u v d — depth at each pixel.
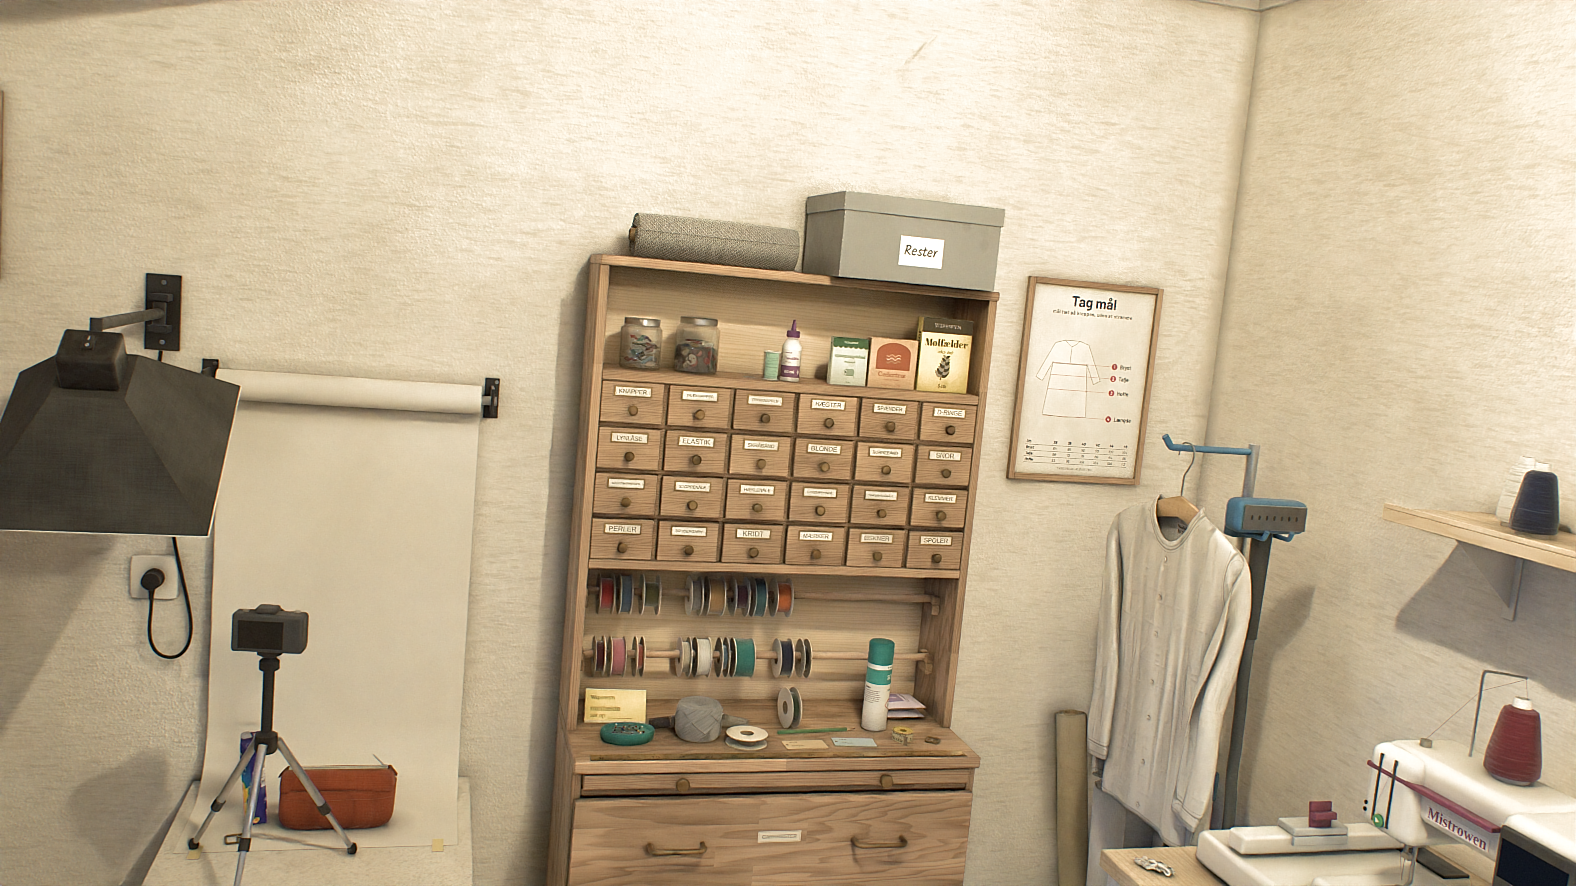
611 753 2.334
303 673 2.449
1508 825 1.573
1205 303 2.889
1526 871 1.535
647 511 2.412
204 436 2.020
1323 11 2.616
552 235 2.486
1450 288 2.242
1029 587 2.872
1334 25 2.581
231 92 2.300
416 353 2.449
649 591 2.527
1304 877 1.893
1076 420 2.837
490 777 2.606
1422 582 2.267
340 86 2.347
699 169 2.543
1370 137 2.460
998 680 2.885
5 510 1.858
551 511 2.562
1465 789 1.667
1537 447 2.045
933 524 2.572
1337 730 2.457
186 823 2.258
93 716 2.388
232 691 2.419
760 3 2.529
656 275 2.532
